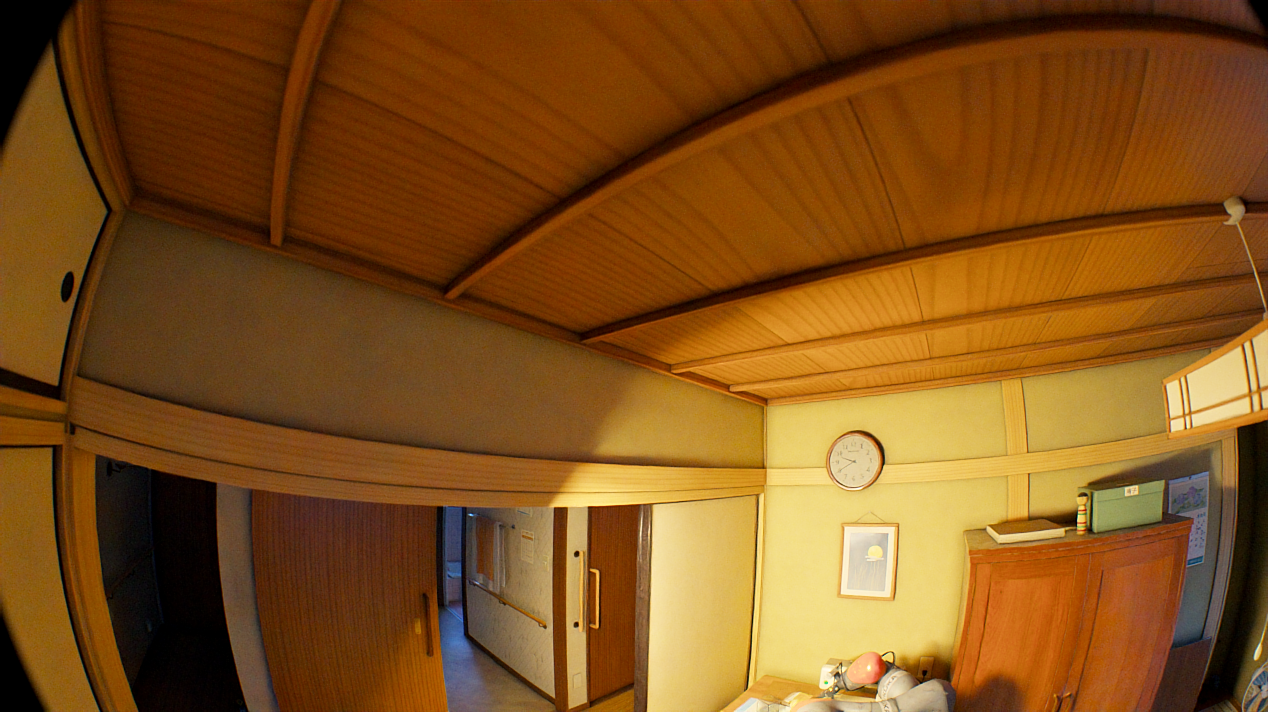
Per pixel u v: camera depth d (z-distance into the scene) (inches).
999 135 13.70
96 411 8.32
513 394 42.05
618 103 16.10
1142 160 9.54
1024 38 7.28
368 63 11.29
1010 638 35.41
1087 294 26.46
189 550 62.24
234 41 6.35
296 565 48.83
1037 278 26.33
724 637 69.58
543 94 15.27
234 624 35.71
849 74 12.31
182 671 33.43
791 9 10.50
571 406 48.16
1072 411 47.81
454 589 173.32
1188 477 26.81
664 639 56.38
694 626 62.67
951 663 48.26
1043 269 24.67
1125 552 26.53
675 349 54.89
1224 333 20.94
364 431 29.11
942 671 52.11
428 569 70.21
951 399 64.46
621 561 118.80
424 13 9.74
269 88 10.07
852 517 72.70
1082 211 16.31
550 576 104.99
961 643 39.97
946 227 22.76
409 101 14.23
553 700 95.32
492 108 15.75
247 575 41.21
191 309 16.75
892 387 71.62
